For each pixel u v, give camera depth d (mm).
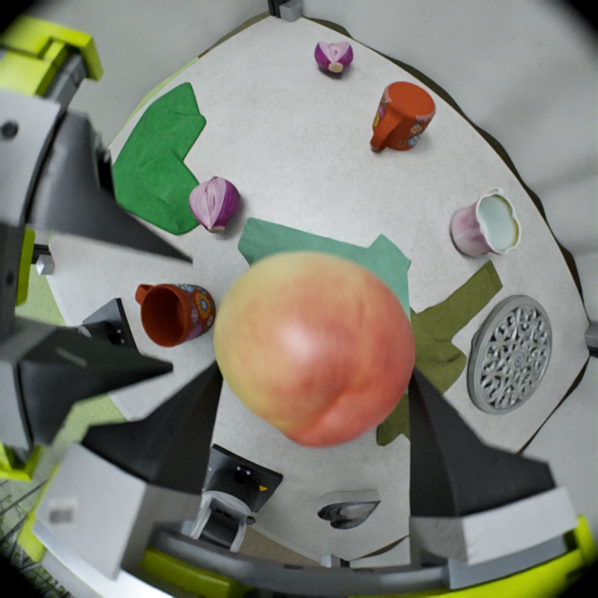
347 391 64
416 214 297
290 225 311
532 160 232
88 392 54
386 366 61
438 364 272
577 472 162
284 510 334
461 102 267
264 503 319
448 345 296
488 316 294
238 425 329
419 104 207
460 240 265
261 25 295
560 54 84
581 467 161
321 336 57
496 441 298
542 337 264
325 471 323
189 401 70
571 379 277
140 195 324
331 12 259
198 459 65
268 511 336
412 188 296
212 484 277
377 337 60
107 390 59
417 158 292
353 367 58
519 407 292
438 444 50
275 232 310
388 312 66
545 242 276
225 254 319
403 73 282
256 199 313
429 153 290
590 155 133
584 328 270
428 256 299
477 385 276
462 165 286
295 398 59
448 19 153
